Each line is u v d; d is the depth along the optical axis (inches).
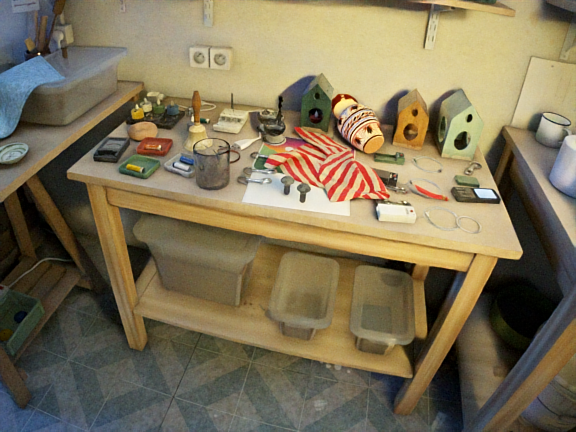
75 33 55.88
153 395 51.44
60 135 42.96
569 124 38.58
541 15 37.55
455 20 41.04
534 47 39.50
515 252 30.06
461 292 35.22
